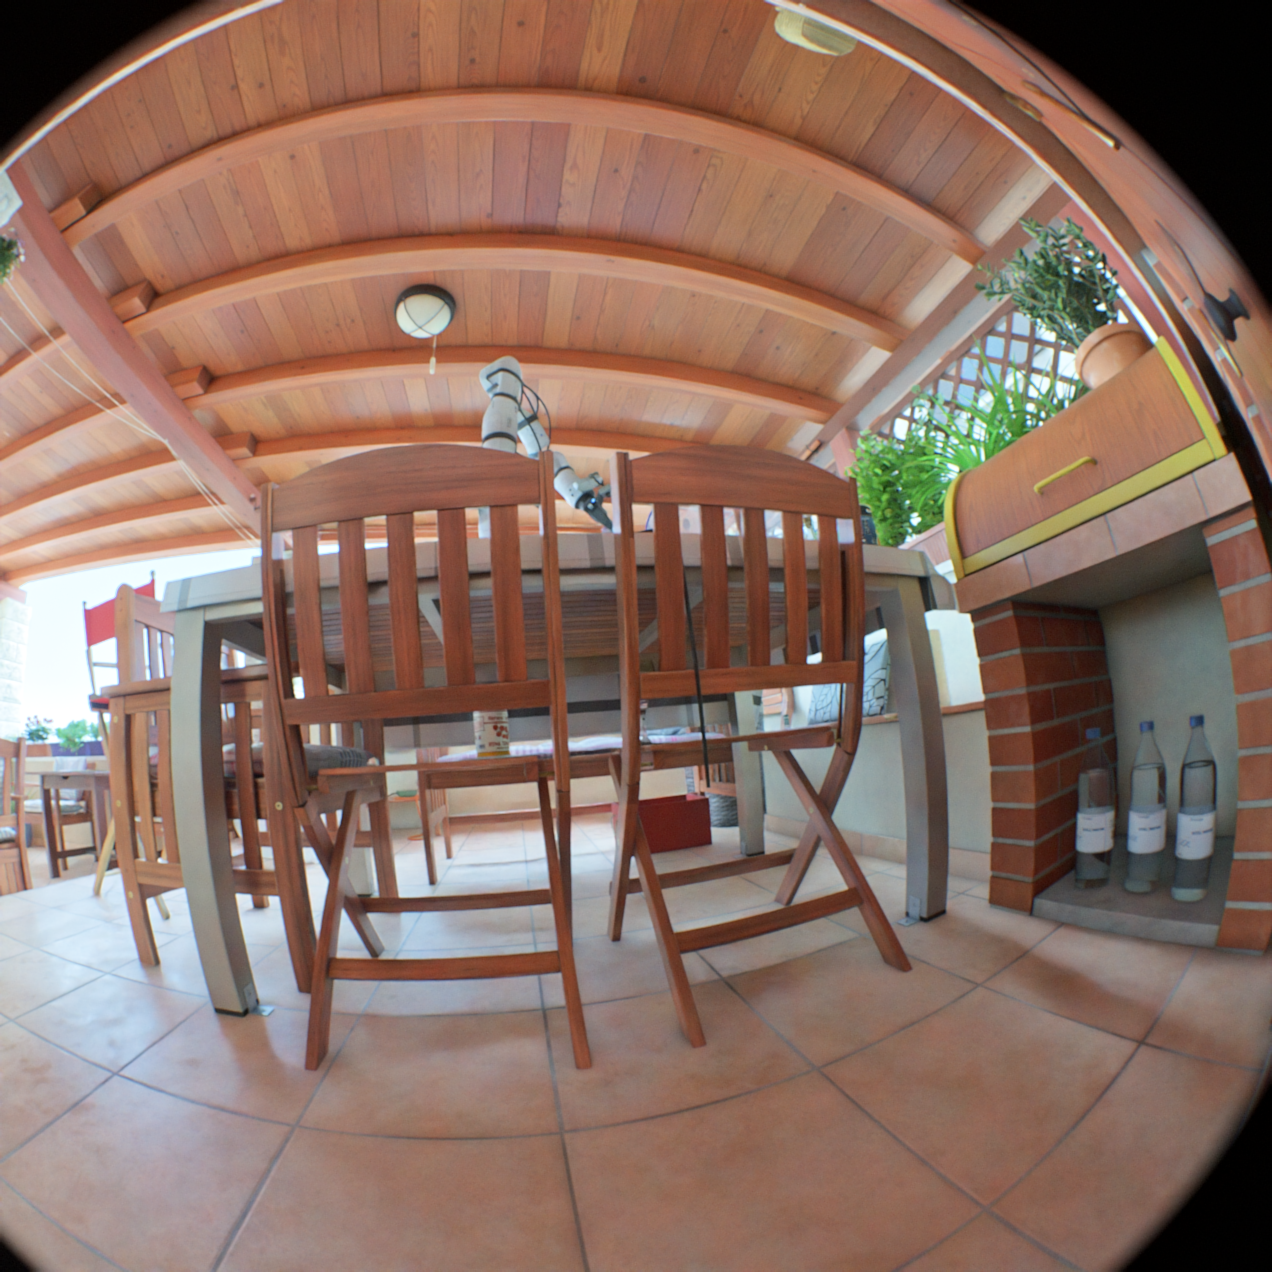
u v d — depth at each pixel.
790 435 2.381
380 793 1.290
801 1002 0.614
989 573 0.704
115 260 0.703
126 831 0.721
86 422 1.415
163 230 0.708
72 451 1.682
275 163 0.658
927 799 0.791
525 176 0.944
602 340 1.786
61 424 1.361
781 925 0.714
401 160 0.807
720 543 0.726
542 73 0.529
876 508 1.677
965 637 1.274
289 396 1.926
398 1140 0.367
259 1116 0.352
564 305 1.577
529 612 1.092
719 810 2.265
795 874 1.018
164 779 0.753
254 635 0.921
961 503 0.776
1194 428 0.186
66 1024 0.356
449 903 0.928
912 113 0.389
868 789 1.351
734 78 0.489
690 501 0.705
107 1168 0.145
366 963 0.643
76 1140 0.152
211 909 0.609
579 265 1.272
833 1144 0.299
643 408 2.272
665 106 0.621
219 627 0.721
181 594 0.655
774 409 2.028
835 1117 0.340
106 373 1.080
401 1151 0.348
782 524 0.740
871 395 1.674
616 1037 0.606
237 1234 0.157
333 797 0.969
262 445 2.240
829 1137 0.312
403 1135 0.377
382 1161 0.326
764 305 1.384
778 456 0.714
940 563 1.383
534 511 3.449
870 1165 0.250
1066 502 0.495
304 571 0.645
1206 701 0.420
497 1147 0.371
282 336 1.511
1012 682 0.691
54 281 0.493
